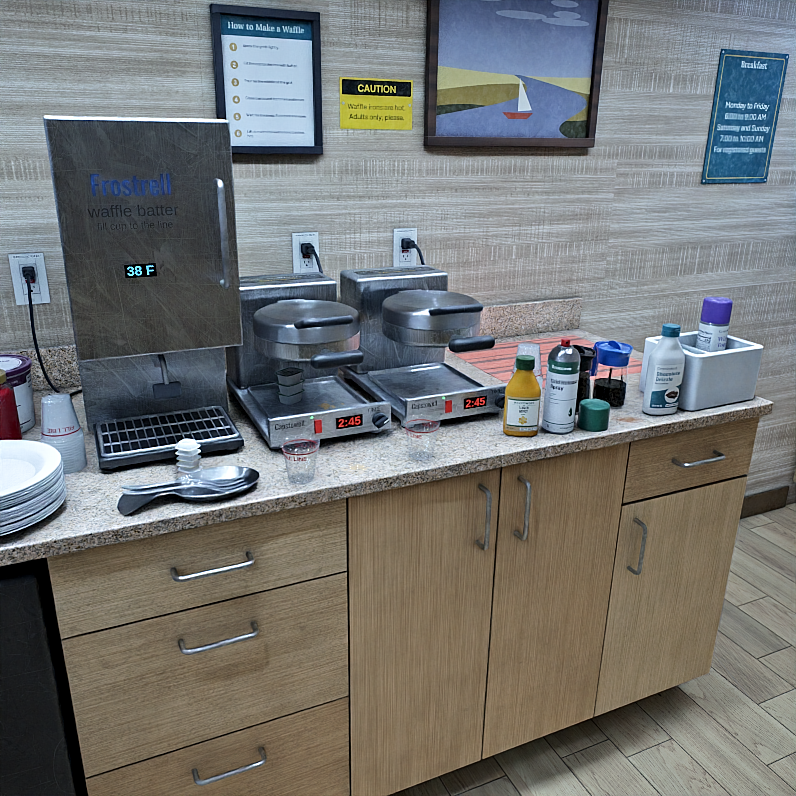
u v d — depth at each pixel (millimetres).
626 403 1680
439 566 1468
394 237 1975
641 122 2199
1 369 1310
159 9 1580
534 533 1551
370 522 1363
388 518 1377
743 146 2393
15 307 1646
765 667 2175
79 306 1188
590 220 2234
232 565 1230
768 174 2484
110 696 1249
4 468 1173
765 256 2604
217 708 1351
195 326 1278
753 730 1943
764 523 2987
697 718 1980
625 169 2229
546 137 2069
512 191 2088
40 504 1105
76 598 1168
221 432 1409
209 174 1208
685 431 1649
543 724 1768
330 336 1395
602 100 2118
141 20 1573
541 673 1705
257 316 1432
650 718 1978
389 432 1498
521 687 1691
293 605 1349
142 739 1303
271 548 1290
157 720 1304
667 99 2212
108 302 1205
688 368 1612
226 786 1418
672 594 1820
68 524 1132
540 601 1626
